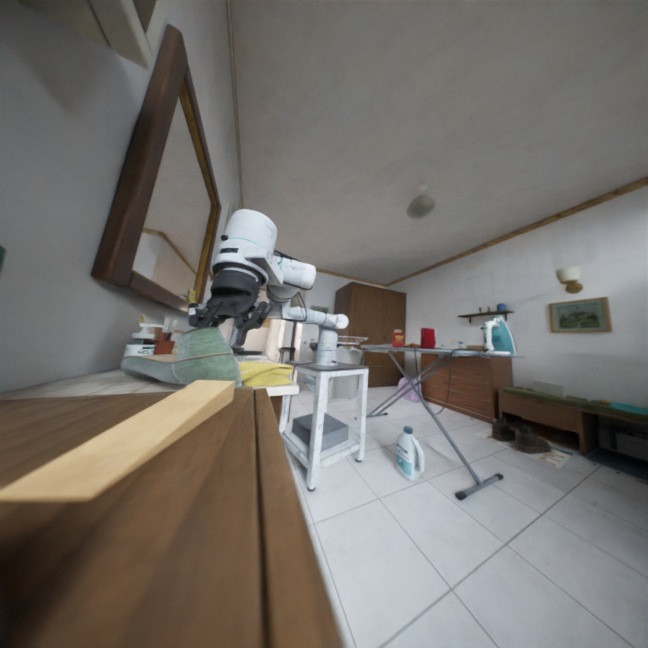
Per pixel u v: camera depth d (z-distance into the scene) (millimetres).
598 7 680
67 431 108
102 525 56
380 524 653
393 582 494
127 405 151
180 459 88
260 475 83
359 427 1014
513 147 1159
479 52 796
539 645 399
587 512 746
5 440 96
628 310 1294
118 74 295
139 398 169
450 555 565
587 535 650
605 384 1335
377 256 2659
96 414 132
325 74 884
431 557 557
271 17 736
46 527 55
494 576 518
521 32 742
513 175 1342
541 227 1767
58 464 76
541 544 611
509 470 986
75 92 239
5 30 175
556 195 1492
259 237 328
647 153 1155
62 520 57
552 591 492
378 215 1822
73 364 294
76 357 297
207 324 272
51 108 218
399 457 941
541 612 451
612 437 1173
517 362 1788
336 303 3160
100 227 305
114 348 378
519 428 1249
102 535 53
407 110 1003
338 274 3347
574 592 492
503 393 1560
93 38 198
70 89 233
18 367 224
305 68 868
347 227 2033
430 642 396
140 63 214
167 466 83
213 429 119
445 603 458
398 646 389
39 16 196
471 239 2141
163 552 50
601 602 474
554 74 848
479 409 1674
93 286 308
